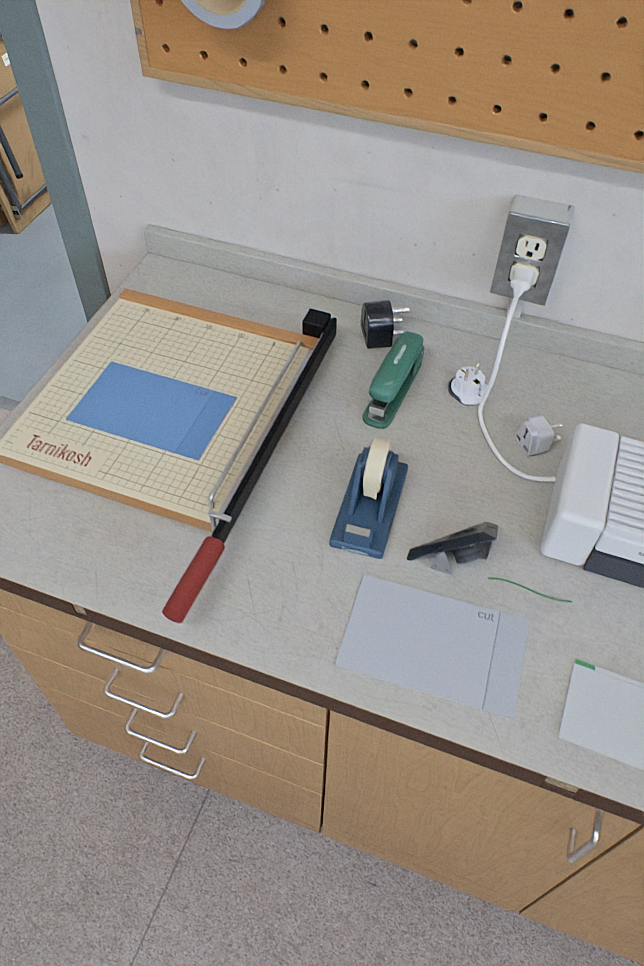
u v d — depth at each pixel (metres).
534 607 0.795
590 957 1.283
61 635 0.979
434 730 0.713
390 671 0.747
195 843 1.385
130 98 0.994
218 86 0.901
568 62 0.752
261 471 0.869
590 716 0.723
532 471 0.908
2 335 2.224
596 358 1.017
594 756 0.700
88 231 1.187
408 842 1.138
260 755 1.069
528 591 0.807
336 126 0.921
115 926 1.302
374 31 0.795
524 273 0.918
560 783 0.693
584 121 0.788
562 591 0.807
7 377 2.117
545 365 1.022
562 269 0.958
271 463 0.910
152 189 1.095
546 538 0.806
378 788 0.990
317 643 0.766
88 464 0.875
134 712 1.110
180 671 0.919
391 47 0.801
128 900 1.326
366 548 0.821
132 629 0.784
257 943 1.289
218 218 1.092
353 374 1.006
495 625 0.780
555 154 0.821
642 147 0.787
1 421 2.016
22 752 1.482
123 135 1.042
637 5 0.696
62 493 0.879
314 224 1.040
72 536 0.842
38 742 1.494
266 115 0.943
